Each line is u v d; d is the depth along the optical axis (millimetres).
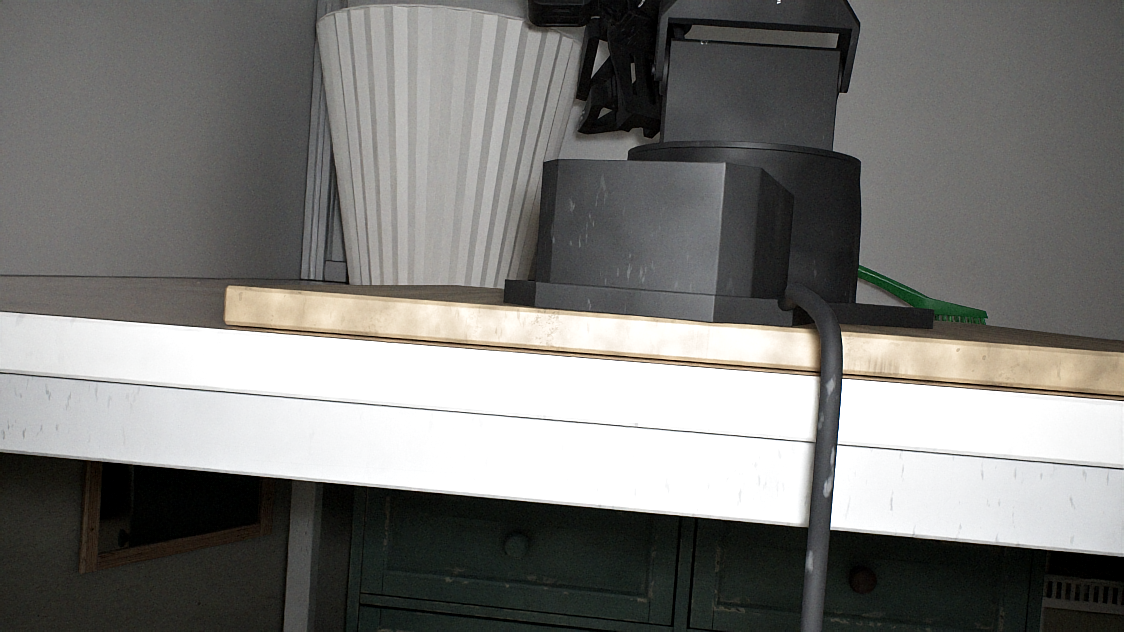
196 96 869
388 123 872
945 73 1118
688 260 320
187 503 1566
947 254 1124
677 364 303
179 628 1580
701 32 1141
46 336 321
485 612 1422
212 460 328
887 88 1124
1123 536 301
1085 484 302
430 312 321
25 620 1376
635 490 315
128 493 1481
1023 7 1107
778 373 302
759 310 316
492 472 319
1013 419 294
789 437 300
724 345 313
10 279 574
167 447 329
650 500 315
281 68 1060
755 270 326
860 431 298
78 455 332
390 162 879
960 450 295
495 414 310
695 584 1386
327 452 324
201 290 618
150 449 329
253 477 1666
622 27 709
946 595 1352
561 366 306
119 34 738
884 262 1131
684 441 313
